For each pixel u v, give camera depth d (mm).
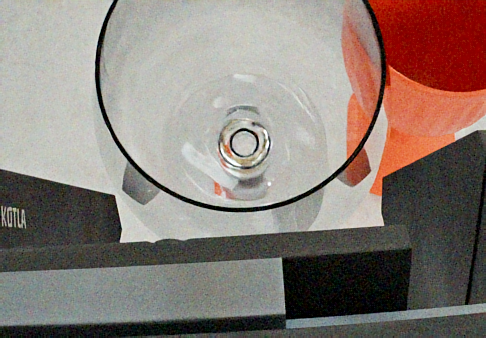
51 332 72
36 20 515
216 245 80
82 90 497
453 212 113
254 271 76
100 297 74
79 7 516
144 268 78
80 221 152
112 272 77
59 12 516
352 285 80
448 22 385
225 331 72
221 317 71
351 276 79
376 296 81
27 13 517
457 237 111
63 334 73
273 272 76
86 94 496
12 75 503
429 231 132
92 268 78
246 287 74
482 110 325
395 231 79
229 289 74
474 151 99
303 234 80
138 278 76
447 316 68
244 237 81
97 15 513
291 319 78
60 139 487
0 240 105
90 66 502
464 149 104
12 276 78
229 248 79
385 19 385
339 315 82
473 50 382
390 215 176
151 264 78
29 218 119
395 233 79
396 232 79
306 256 77
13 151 486
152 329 72
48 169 481
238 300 73
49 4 518
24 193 117
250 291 74
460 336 66
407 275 79
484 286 98
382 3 373
